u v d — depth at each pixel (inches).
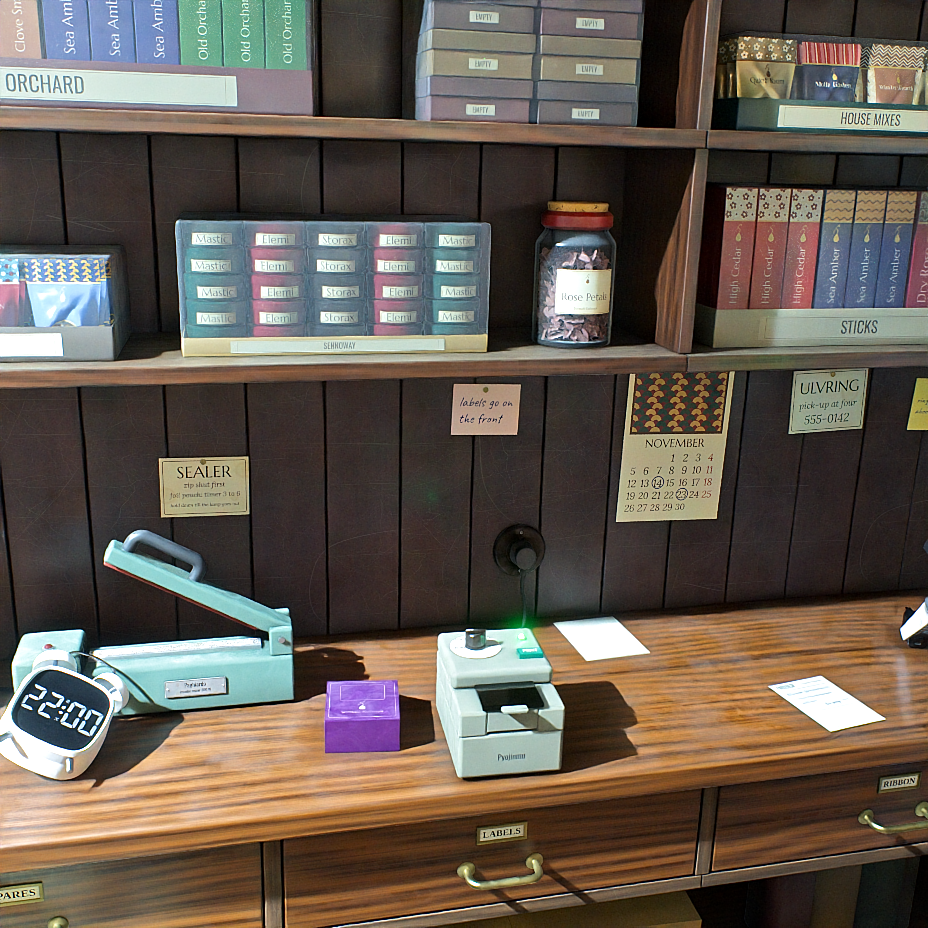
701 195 50.02
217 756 49.25
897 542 69.39
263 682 53.47
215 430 56.79
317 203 54.64
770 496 66.10
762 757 50.42
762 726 53.12
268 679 53.50
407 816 46.62
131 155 51.93
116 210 52.49
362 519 60.21
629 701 55.22
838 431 65.90
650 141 48.29
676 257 51.84
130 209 52.63
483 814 47.56
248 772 48.06
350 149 54.26
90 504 56.38
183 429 56.37
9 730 45.71
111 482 56.29
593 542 64.11
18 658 50.42
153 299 54.11
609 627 63.73
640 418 62.39
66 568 57.05
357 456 59.07
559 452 61.87
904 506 68.69
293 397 57.26
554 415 61.13
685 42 49.86
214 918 46.96
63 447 55.19
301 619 61.10
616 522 64.09
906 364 54.85
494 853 49.49
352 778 47.81
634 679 57.56
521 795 47.72
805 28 58.01
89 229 52.45
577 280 51.62
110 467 56.05
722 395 63.22
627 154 57.33
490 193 56.58
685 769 49.47
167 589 52.21
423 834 48.26
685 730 52.56
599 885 51.49
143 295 53.94
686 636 62.91
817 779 52.78
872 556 69.24
